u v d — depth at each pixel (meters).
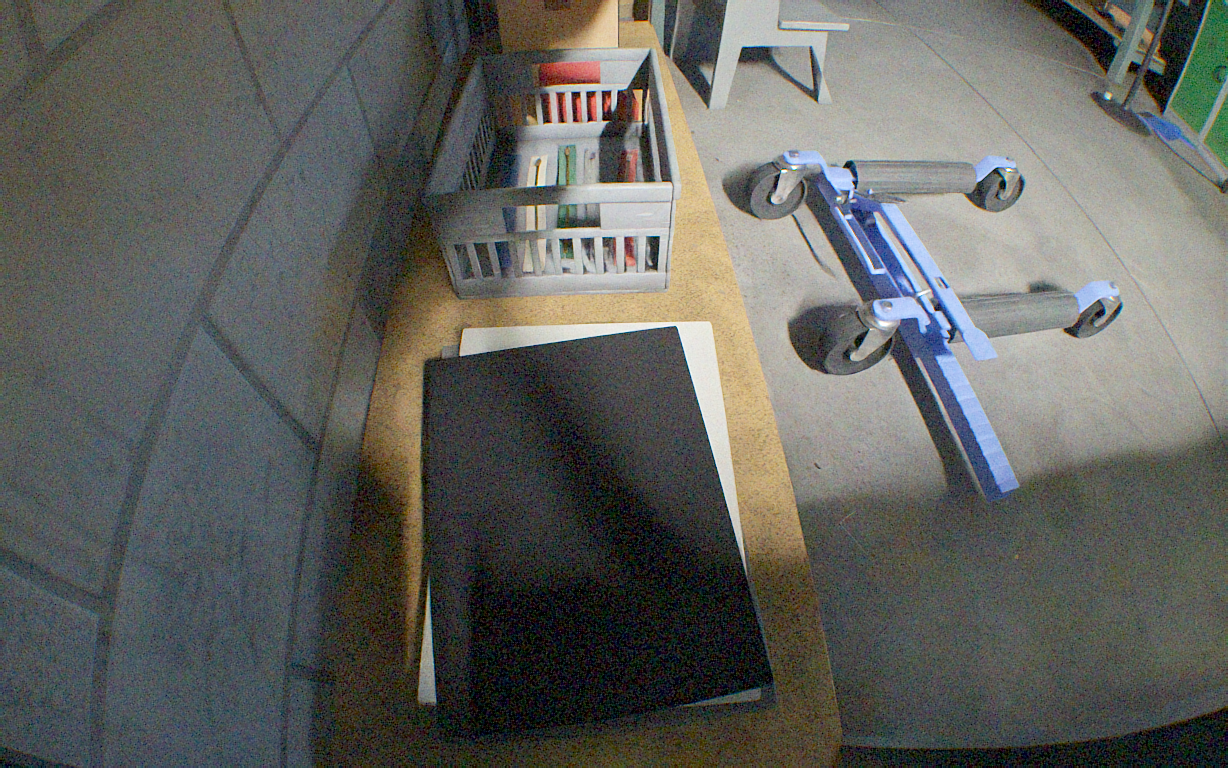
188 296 0.331
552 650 0.425
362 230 0.671
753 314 0.930
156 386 0.294
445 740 0.399
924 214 1.106
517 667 0.416
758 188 1.011
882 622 0.643
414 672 0.447
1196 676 0.522
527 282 0.676
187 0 0.276
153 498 0.280
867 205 0.900
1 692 0.113
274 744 0.354
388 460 0.568
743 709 0.417
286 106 0.459
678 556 0.472
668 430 0.543
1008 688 0.577
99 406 0.238
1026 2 2.570
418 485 0.553
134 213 0.266
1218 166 1.518
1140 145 1.500
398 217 0.812
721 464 0.532
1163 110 1.849
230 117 0.368
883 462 0.773
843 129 1.296
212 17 0.315
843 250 1.027
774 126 1.287
